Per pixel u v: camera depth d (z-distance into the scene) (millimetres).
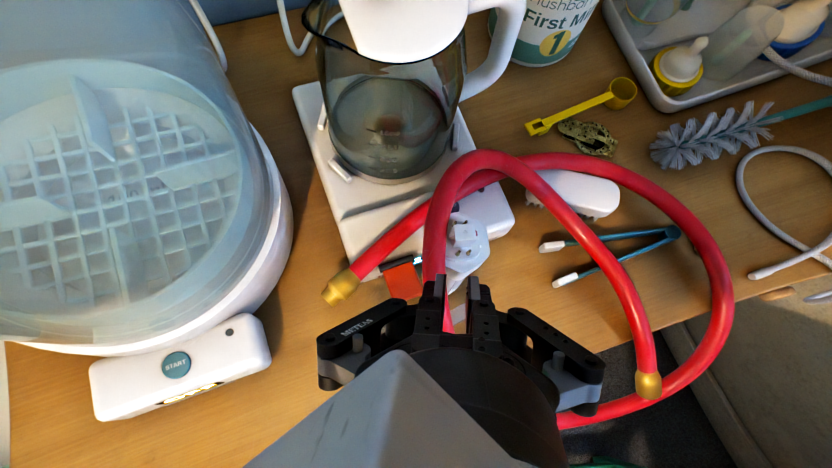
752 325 1061
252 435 413
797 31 536
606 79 549
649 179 514
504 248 479
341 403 79
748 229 503
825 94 555
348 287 397
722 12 577
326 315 447
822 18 534
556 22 481
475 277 281
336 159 472
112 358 382
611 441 1248
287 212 433
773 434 1129
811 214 512
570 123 518
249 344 390
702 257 466
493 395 135
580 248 485
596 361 195
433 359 151
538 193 442
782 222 508
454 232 324
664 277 482
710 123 483
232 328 393
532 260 478
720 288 459
